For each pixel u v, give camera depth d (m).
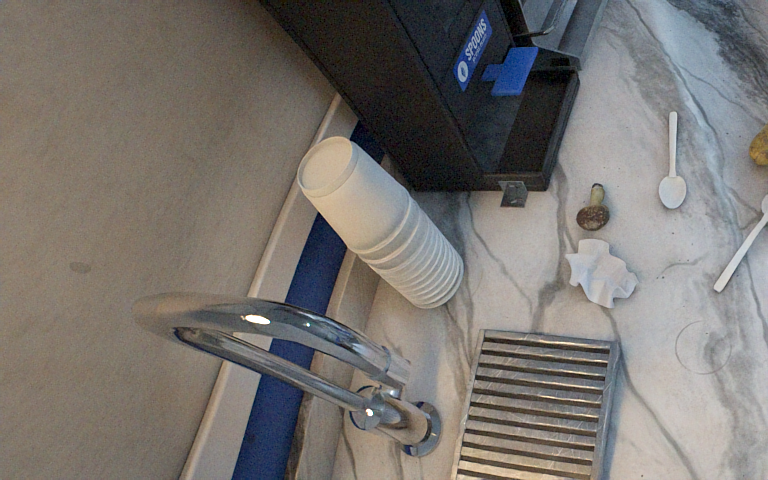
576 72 0.639
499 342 0.540
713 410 0.539
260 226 0.404
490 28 0.523
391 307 0.576
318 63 0.405
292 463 0.464
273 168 0.408
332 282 0.519
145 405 0.328
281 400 0.455
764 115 0.644
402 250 0.466
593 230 0.589
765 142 0.593
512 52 0.536
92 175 0.296
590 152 0.630
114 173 0.304
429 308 0.573
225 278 0.376
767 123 0.606
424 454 0.522
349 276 0.525
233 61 0.361
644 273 0.582
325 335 0.211
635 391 0.545
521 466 0.504
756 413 0.538
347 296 0.526
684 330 0.563
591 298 0.570
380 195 0.410
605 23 0.703
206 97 0.346
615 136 0.637
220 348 0.263
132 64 0.311
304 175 0.371
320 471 0.498
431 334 0.565
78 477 0.303
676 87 0.659
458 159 0.553
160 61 0.322
